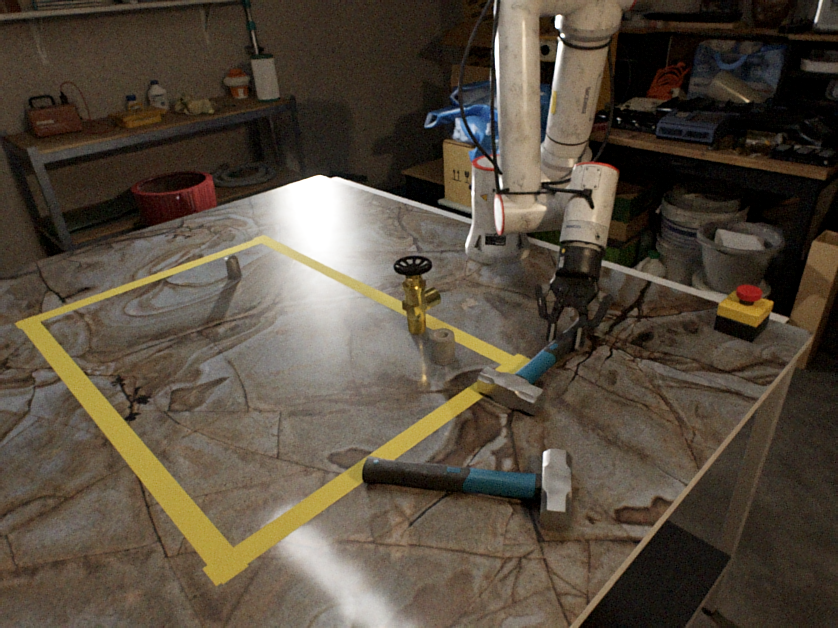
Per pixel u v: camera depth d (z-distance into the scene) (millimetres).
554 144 1238
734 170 2200
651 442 838
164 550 718
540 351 1044
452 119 2521
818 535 1627
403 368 1019
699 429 856
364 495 778
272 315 1196
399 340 1095
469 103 2575
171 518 760
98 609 654
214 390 990
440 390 962
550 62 2703
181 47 2829
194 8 2811
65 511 778
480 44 3033
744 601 1473
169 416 936
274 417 923
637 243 2705
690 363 993
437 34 3879
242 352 1085
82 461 858
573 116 1178
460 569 677
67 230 2343
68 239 2357
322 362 1045
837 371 2243
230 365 1051
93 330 1178
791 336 1048
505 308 1178
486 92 2661
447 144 2605
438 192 3564
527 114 1055
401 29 3669
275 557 702
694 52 2816
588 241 1004
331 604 647
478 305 1193
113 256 1489
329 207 1722
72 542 734
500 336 1091
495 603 639
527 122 1059
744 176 2156
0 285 1375
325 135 3545
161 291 1311
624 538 702
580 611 627
